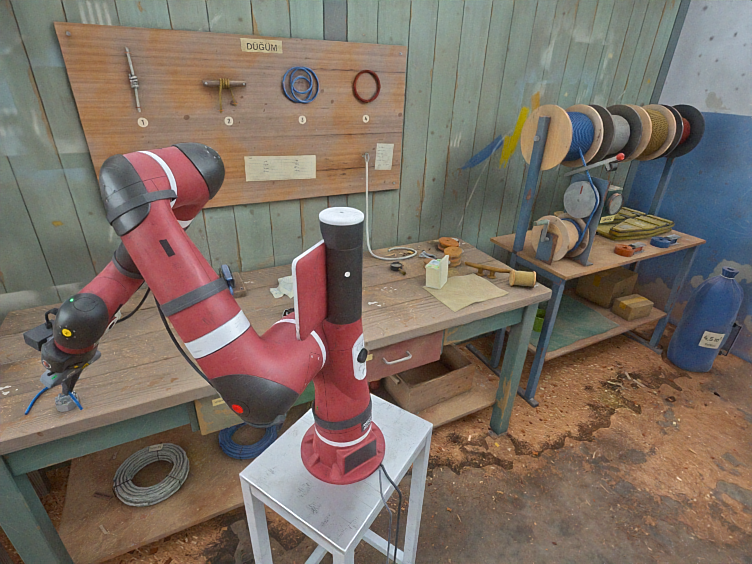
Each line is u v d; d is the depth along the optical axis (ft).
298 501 2.904
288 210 6.028
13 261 4.754
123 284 3.093
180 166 2.265
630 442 6.963
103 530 4.708
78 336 2.791
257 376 2.255
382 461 3.225
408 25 5.698
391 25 5.593
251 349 2.267
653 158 7.516
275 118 5.346
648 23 7.744
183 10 4.503
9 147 4.317
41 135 4.396
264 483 3.019
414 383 7.082
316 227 6.353
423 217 7.224
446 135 6.734
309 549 5.233
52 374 3.062
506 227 8.309
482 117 6.912
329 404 2.907
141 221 2.027
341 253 2.409
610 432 7.144
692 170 9.401
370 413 3.097
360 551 5.233
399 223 7.042
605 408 7.645
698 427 7.321
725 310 7.930
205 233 5.621
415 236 7.323
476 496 5.972
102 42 4.257
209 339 2.153
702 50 8.828
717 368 8.855
